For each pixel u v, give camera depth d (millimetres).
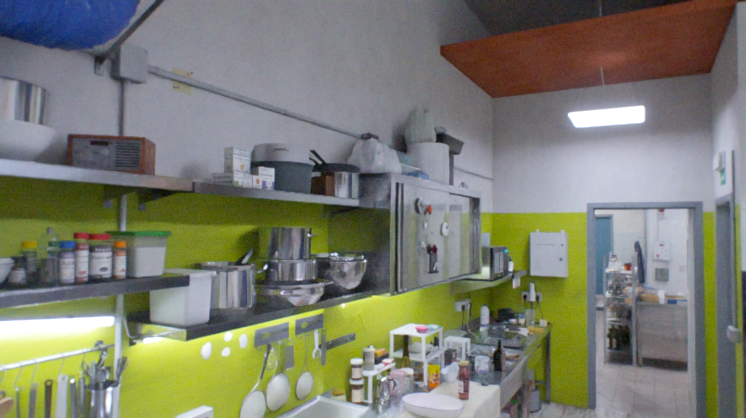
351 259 2394
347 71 3000
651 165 4972
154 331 1646
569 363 5262
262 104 2299
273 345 2387
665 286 8816
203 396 2012
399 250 2707
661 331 6656
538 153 5506
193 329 1600
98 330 1633
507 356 3965
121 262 1421
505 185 5667
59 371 1490
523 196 5565
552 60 4461
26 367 1444
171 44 1895
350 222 2728
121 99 1713
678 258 8739
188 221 1956
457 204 3621
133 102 1752
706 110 4768
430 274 3084
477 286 4394
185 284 1574
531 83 5172
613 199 5125
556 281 5359
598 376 6292
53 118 1516
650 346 6710
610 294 7030
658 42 4006
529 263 5503
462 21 4870
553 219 5400
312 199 2172
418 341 3872
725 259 4384
